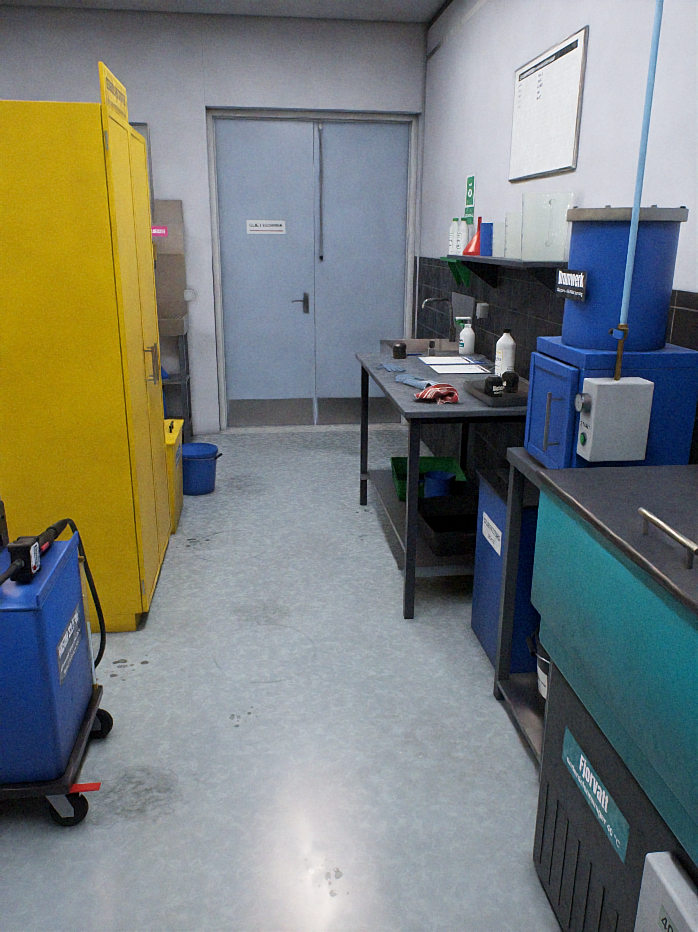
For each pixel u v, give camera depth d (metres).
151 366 3.322
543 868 1.818
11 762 1.930
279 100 5.366
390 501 3.877
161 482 3.539
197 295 5.692
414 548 3.040
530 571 2.590
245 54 5.253
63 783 1.954
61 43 5.097
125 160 2.804
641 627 1.228
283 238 5.835
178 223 5.404
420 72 5.425
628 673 1.277
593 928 1.542
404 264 6.008
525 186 3.500
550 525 1.606
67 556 2.079
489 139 4.014
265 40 5.243
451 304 4.666
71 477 2.802
